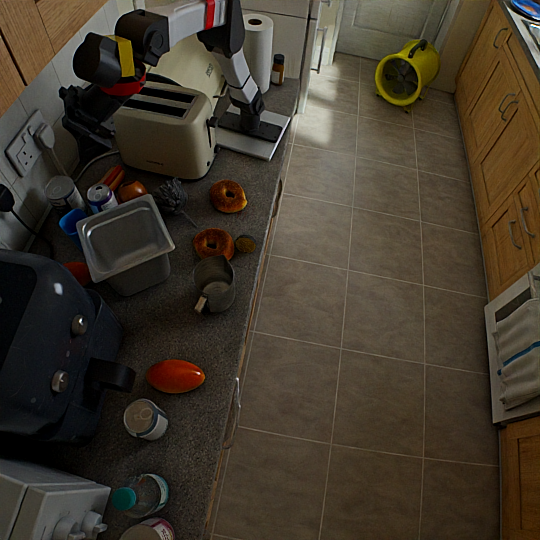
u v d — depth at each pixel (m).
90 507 0.541
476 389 1.688
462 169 2.426
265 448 1.516
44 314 0.487
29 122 0.778
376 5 2.626
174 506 0.633
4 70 0.359
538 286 1.392
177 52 1.034
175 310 0.822
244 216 0.961
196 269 0.769
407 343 1.786
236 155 1.066
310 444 1.535
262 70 1.139
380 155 2.419
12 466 0.487
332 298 1.880
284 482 1.454
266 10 1.931
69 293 0.533
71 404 0.560
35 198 0.873
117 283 0.744
